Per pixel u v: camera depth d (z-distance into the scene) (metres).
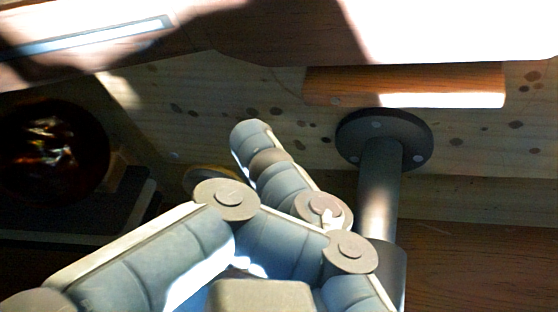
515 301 0.392
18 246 0.461
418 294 0.410
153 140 0.378
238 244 0.111
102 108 0.383
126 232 0.417
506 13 0.202
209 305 0.057
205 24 0.238
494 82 0.232
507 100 0.271
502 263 0.412
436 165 0.340
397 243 0.442
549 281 0.396
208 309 0.058
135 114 0.350
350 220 0.143
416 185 0.402
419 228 0.446
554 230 0.420
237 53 0.252
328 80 0.255
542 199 0.387
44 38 0.239
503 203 0.403
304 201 0.144
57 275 0.082
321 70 0.260
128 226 0.421
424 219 0.451
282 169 0.157
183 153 0.388
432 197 0.414
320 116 0.314
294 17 0.224
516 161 0.319
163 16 0.232
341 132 0.312
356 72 0.254
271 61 0.253
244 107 0.320
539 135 0.292
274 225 0.113
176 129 0.358
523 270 0.405
